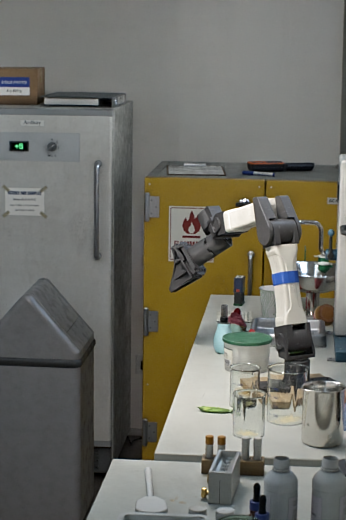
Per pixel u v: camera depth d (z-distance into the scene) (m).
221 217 3.576
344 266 3.817
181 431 3.066
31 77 5.390
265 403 3.273
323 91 5.700
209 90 5.745
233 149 5.783
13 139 5.211
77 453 4.875
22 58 5.795
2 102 5.414
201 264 3.679
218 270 5.251
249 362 3.549
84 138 5.185
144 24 5.718
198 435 3.038
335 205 5.160
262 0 5.652
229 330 3.759
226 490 2.601
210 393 3.377
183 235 5.237
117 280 5.460
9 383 4.844
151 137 5.807
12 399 4.854
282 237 3.360
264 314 4.119
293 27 5.661
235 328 3.846
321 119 5.723
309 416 2.955
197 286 5.271
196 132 5.784
